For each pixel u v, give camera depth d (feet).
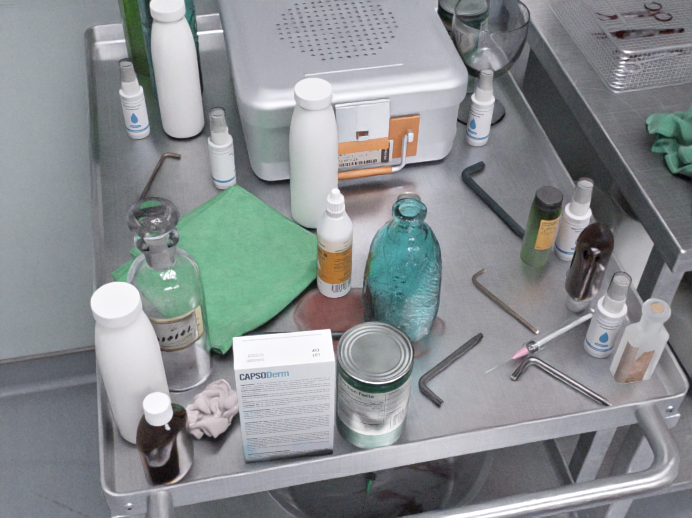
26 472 6.086
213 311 3.248
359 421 2.797
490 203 3.664
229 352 3.157
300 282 3.321
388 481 4.190
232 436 2.925
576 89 4.197
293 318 3.266
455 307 3.314
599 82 4.232
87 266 5.836
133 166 3.819
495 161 3.879
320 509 4.088
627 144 3.924
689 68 4.322
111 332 2.517
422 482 4.189
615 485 2.733
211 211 3.602
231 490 2.776
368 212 3.650
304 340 2.573
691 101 4.143
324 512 4.078
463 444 2.872
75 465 6.128
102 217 3.604
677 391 3.043
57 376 6.539
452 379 3.094
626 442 3.273
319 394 2.636
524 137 3.993
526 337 3.224
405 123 3.633
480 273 3.414
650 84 4.174
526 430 2.892
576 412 2.893
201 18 4.456
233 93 4.178
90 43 4.390
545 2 4.707
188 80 3.739
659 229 3.622
